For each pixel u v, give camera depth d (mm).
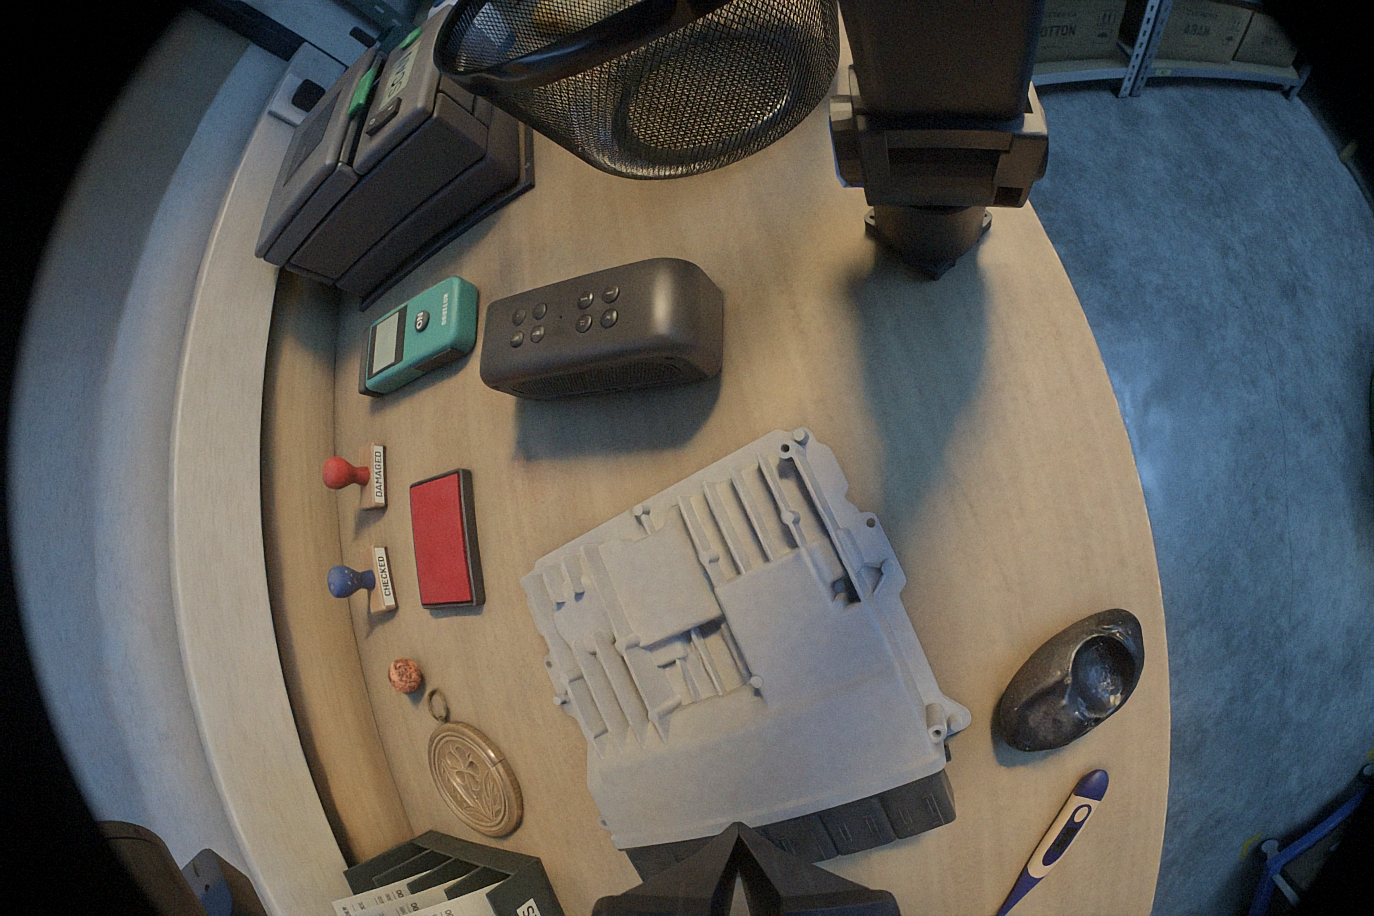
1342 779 458
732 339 288
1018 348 234
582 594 276
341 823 296
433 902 254
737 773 224
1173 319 879
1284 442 735
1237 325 801
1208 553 817
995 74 92
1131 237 921
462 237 384
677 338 231
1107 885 176
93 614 154
